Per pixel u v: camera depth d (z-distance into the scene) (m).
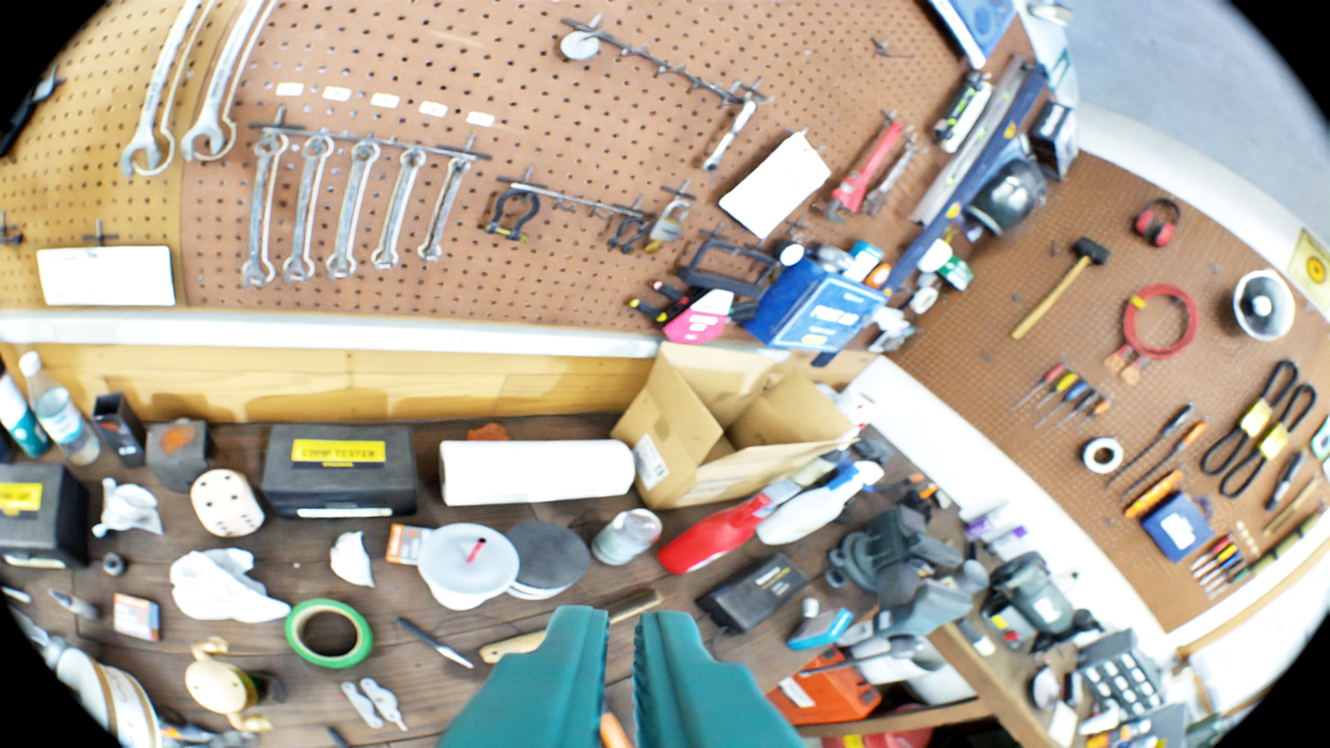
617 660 0.407
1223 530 0.401
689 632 0.064
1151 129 0.538
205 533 0.277
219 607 0.211
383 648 0.296
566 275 0.553
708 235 0.608
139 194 0.160
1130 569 0.631
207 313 0.305
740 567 0.636
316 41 0.169
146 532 0.211
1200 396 0.567
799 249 0.675
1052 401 0.954
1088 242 0.790
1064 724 0.327
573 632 0.059
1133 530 0.670
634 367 0.800
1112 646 0.513
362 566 0.372
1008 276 1.058
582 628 0.062
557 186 0.437
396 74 0.244
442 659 0.319
